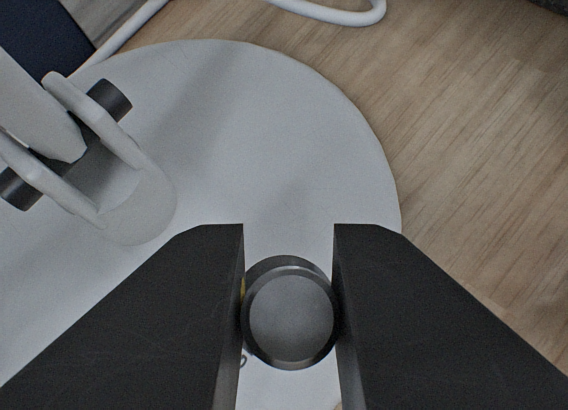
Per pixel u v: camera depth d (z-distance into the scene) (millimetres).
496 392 75
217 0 285
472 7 254
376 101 243
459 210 216
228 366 92
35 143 138
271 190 207
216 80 236
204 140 220
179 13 286
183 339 85
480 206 215
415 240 215
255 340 98
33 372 79
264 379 183
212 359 81
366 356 81
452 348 83
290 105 225
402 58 250
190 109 229
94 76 252
